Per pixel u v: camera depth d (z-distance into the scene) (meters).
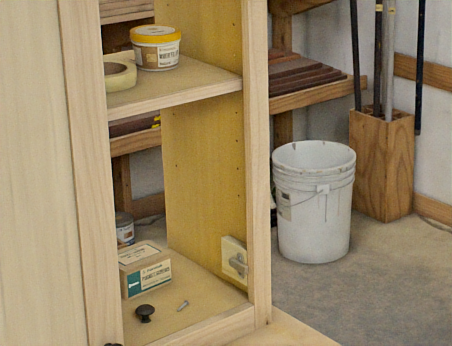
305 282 3.442
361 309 3.276
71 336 1.479
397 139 3.815
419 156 3.928
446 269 3.553
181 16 1.735
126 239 3.604
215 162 1.767
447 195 3.867
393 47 3.700
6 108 1.310
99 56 1.377
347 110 4.173
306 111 4.372
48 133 1.362
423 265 3.579
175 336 1.649
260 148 1.659
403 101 3.919
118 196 3.732
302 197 3.478
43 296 1.427
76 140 1.387
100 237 1.459
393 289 3.407
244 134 1.650
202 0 1.678
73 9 1.331
